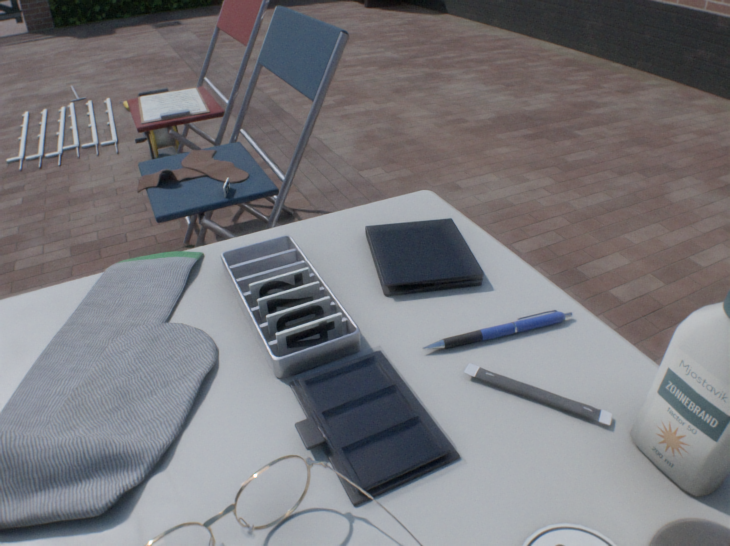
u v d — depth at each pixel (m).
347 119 2.987
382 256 0.528
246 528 0.300
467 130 2.815
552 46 4.444
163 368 0.420
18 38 5.700
